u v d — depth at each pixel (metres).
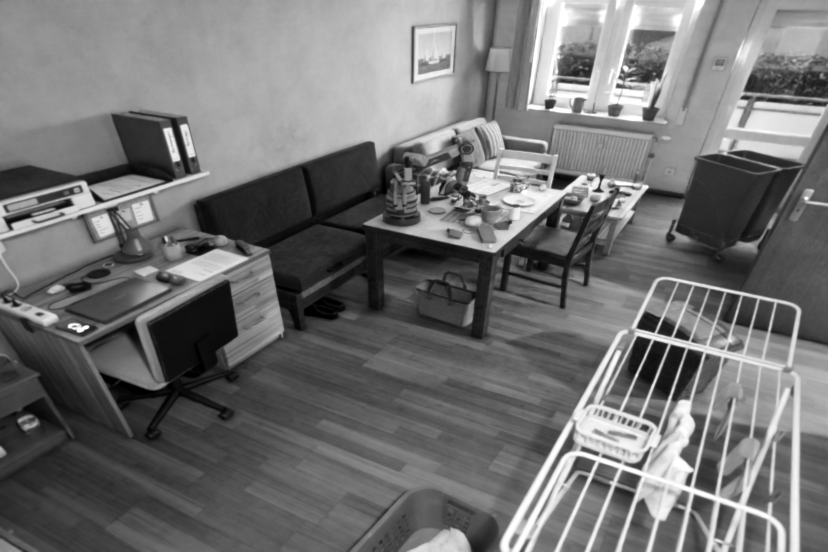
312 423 2.580
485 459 2.408
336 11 3.389
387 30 3.889
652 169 5.402
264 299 2.889
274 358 3.013
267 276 2.840
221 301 2.257
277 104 3.263
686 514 1.253
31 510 2.130
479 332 3.191
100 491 2.212
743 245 4.474
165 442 2.451
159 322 1.988
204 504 2.168
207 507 2.156
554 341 3.216
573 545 2.046
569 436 2.542
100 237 2.604
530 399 2.764
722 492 1.472
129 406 2.650
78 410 2.566
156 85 2.569
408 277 3.866
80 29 2.210
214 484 2.255
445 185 3.504
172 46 2.565
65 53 2.195
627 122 5.240
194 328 2.178
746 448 1.451
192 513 2.131
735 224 4.019
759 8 4.381
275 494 2.218
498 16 5.177
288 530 2.074
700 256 4.272
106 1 2.255
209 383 2.815
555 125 5.431
